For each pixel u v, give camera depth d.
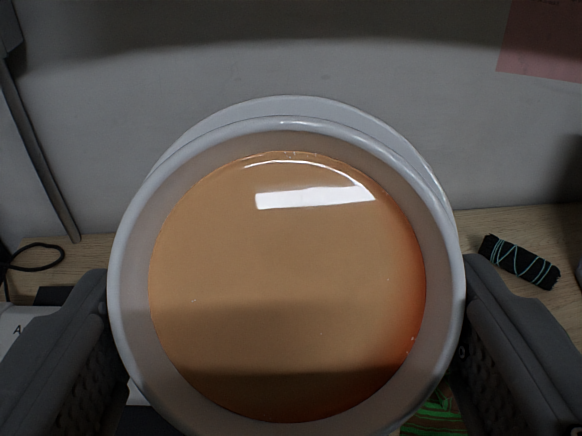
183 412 0.088
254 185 0.098
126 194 0.507
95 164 0.468
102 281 0.091
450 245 0.083
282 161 0.098
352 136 0.083
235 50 0.388
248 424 0.095
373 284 0.097
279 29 0.376
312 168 0.098
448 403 0.342
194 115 0.437
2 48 0.303
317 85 0.424
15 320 0.341
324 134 0.085
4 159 0.442
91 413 0.072
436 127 0.474
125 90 0.404
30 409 0.053
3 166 0.449
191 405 0.092
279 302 0.098
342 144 0.087
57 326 0.072
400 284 0.097
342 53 0.399
